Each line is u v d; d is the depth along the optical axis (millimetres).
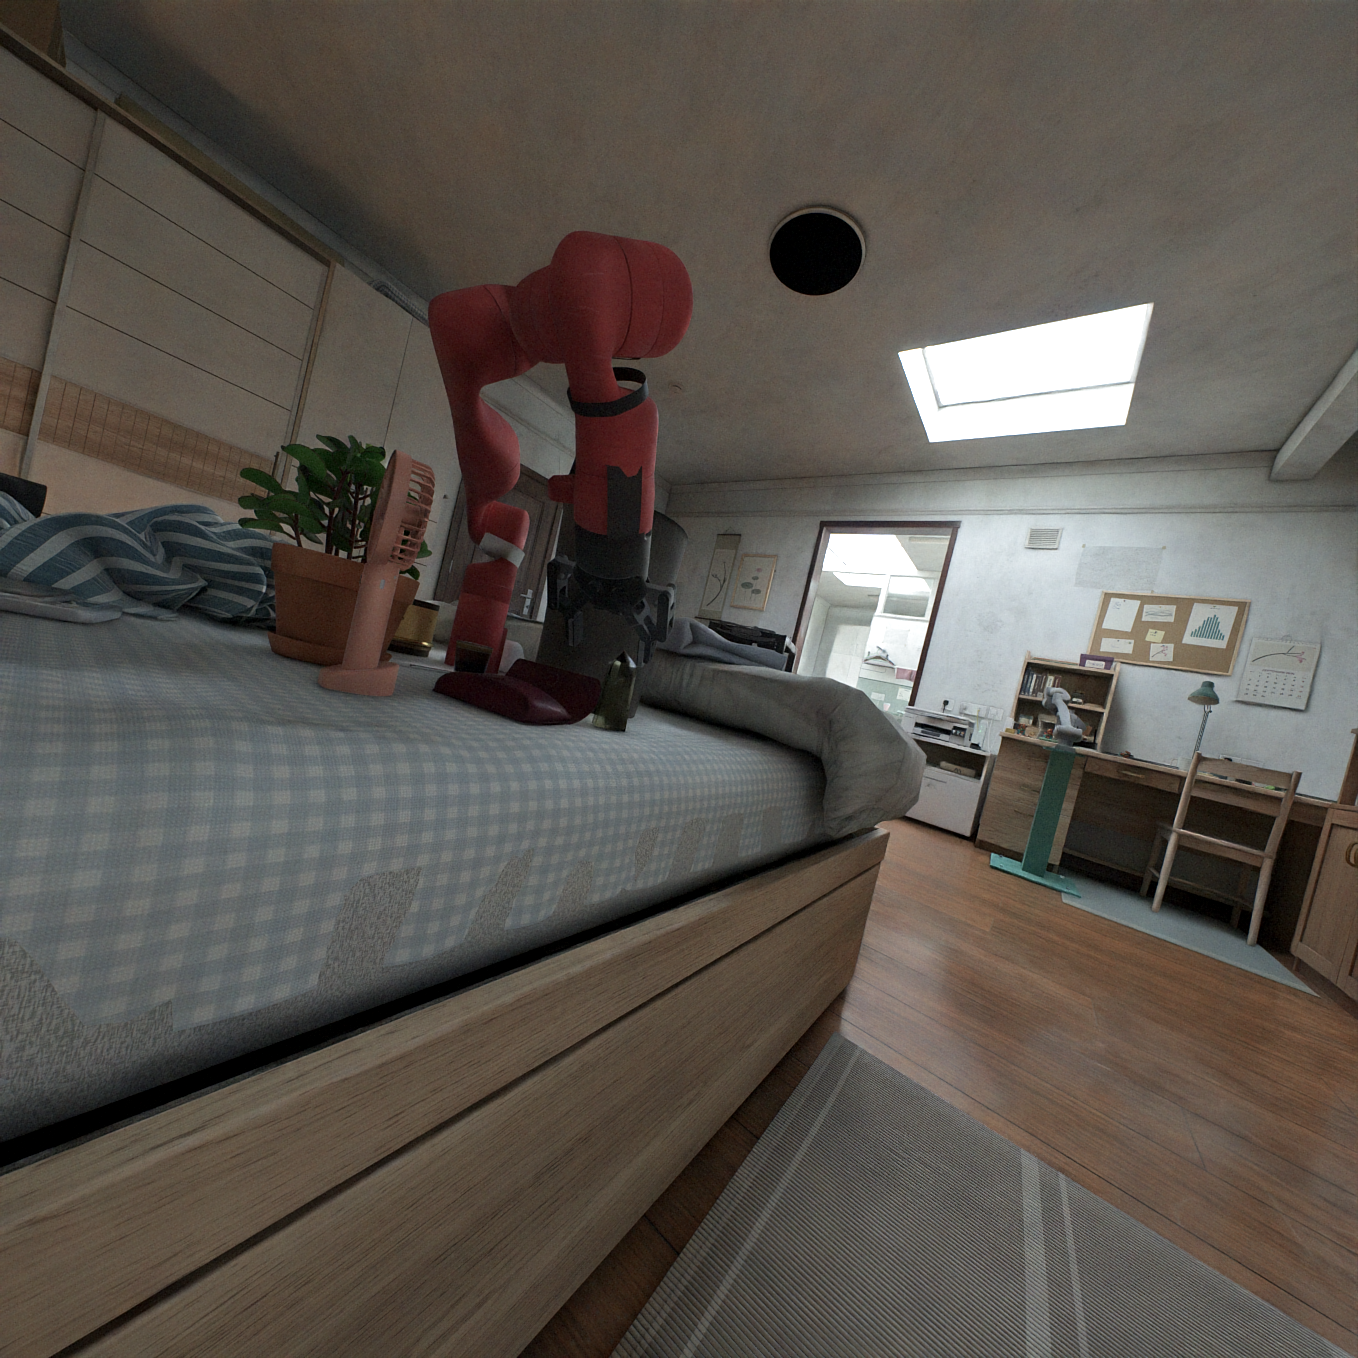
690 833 581
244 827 253
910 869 2276
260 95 2265
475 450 705
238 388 2434
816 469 4536
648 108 1941
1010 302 2399
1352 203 1714
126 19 2076
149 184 2104
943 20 1512
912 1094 854
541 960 427
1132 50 1481
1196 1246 702
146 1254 206
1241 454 3036
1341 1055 1423
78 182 1986
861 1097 820
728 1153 673
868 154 1918
